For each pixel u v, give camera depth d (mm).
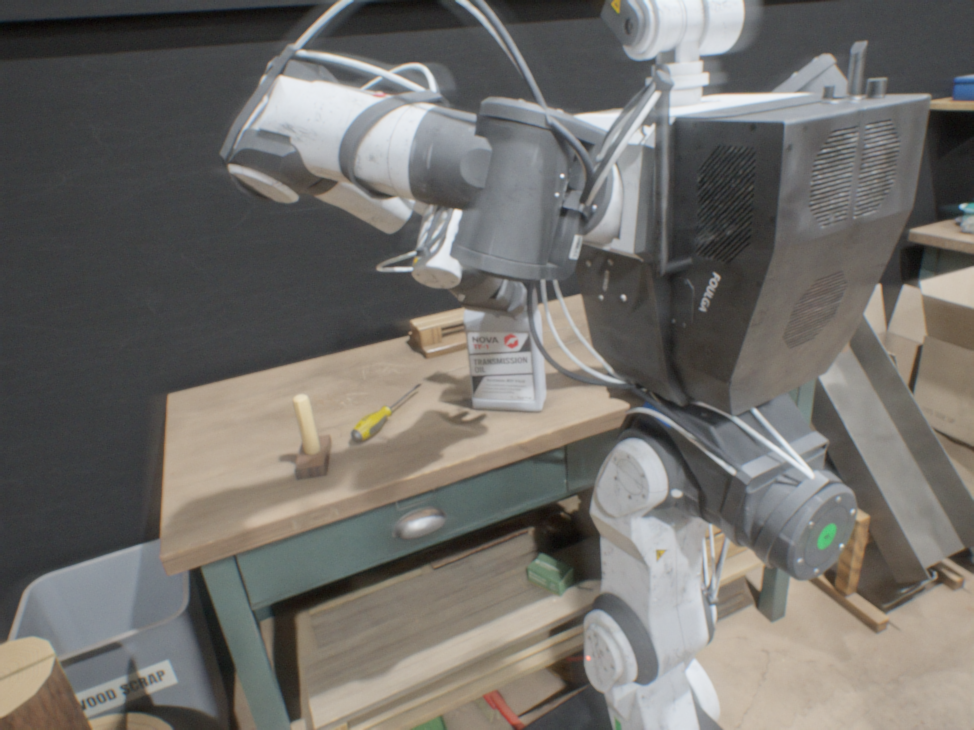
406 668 1390
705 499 749
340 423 1253
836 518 681
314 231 1476
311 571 1102
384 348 1575
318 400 1349
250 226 1416
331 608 1660
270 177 653
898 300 2340
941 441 1858
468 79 1502
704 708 1403
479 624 1478
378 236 1541
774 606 1742
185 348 1447
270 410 1329
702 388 657
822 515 662
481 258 572
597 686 1029
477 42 1481
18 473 1394
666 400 742
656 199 566
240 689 1719
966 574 1862
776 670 1633
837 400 1835
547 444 1168
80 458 1436
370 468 1101
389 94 1441
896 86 2065
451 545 1839
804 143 503
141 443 1479
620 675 966
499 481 1203
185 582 1390
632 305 670
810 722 1503
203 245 1391
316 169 636
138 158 1288
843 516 688
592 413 1205
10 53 1154
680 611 960
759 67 1824
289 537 1062
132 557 1510
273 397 1382
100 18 1189
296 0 1272
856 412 1834
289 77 631
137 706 1350
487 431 1179
